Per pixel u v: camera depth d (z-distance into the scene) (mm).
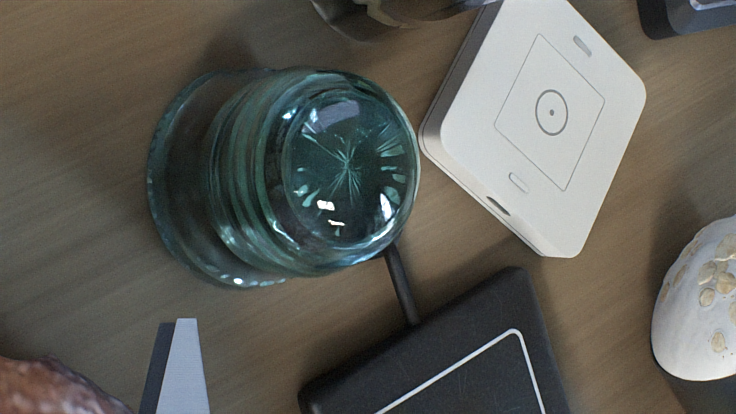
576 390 325
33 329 247
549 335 320
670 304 310
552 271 321
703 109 354
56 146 250
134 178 260
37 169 248
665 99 345
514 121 296
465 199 306
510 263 313
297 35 281
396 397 280
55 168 250
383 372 278
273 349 277
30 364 211
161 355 93
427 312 300
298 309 281
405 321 290
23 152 246
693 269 304
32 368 211
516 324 299
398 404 280
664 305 314
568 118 306
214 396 269
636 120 319
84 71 254
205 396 86
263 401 276
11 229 245
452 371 289
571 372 324
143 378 260
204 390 87
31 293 247
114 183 257
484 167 291
